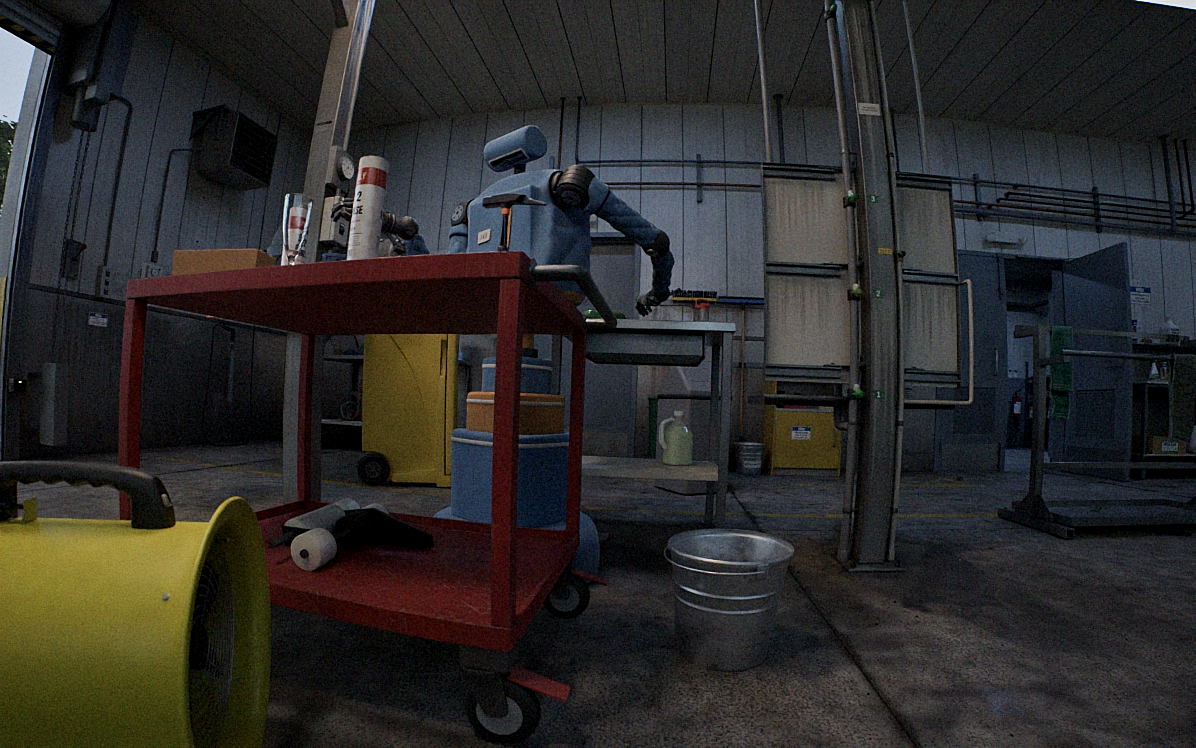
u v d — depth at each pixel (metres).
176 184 3.588
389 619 0.708
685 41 3.721
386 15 3.393
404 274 0.717
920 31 3.196
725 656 0.956
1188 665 0.756
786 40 3.565
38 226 2.543
